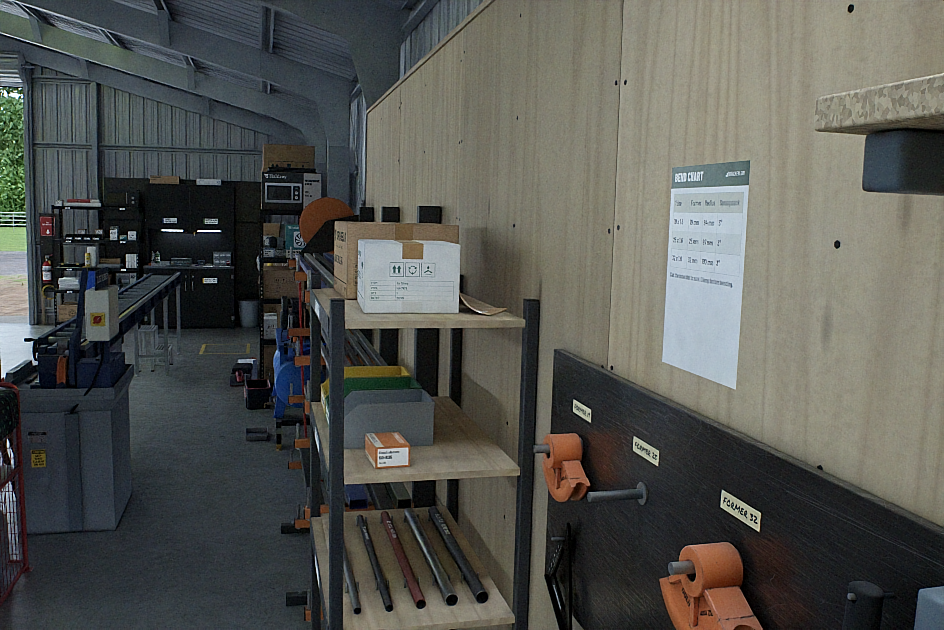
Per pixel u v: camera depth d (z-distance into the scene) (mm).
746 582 1022
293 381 6285
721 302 1117
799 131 950
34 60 12025
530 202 1916
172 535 4610
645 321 1343
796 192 957
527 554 1916
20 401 4382
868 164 420
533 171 1894
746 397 1060
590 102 1562
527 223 1938
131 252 12721
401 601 1989
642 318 1353
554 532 1704
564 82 1696
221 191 12607
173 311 12409
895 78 800
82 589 3906
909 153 397
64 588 3907
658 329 1298
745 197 1059
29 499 4505
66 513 4563
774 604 964
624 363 1421
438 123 2912
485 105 2297
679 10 1224
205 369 9417
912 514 771
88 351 4836
